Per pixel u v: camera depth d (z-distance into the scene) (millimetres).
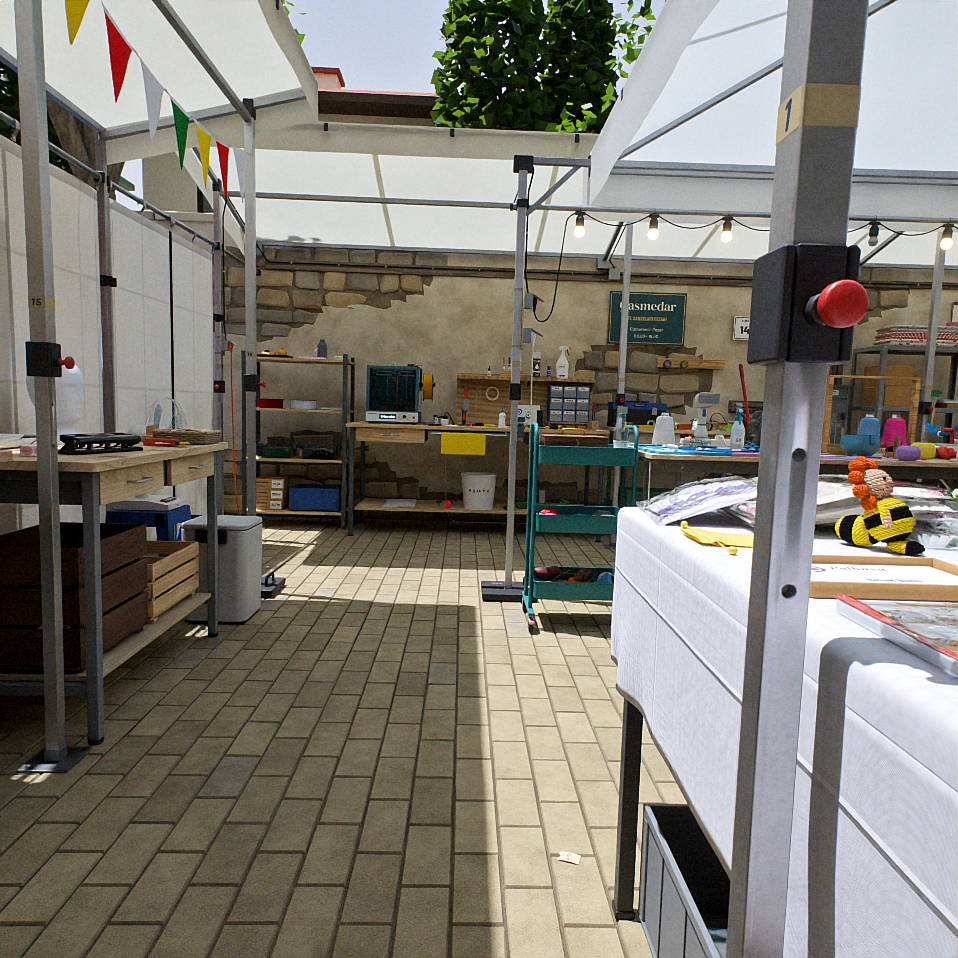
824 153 489
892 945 460
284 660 2548
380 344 5557
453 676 2446
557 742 1988
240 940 1232
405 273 5486
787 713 535
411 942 1237
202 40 2724
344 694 2272
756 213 3388
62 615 1893
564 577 3194
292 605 3239
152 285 3735
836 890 533
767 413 533
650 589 1054
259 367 5416
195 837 1513
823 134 488
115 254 3367
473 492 5051
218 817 1586
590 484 5711
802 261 490
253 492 3394
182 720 2059
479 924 1288
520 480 5692
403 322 5543
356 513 5688
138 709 2119
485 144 4016
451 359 5575
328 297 5507
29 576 1880
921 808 435
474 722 2097
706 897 1302
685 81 2769
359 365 5571
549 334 5580
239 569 2900
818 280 491
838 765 529
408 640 2803
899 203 3575
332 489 5206
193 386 4283
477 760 1872
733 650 732
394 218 4987
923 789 433
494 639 2849
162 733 1978
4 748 1870
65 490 1856
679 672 907
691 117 3117
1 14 2366
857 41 482
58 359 1704
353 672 2453
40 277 1671
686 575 888
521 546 4778
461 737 1997
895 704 462
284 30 2658
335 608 3208
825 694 549
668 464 2934
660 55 2138
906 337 5217
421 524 5534
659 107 2990
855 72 484
